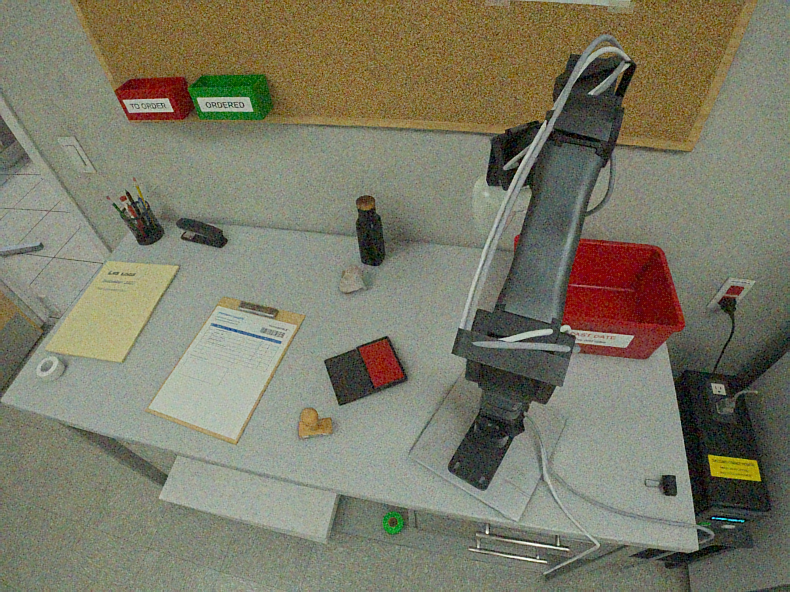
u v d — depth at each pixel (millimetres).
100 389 887
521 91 748
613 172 440
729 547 1034
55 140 1082
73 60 878
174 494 1384
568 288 978
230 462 775
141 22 773
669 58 645
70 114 1003
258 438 802
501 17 660
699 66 642
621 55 404
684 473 706
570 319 771
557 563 1273
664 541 642
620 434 761
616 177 853
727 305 1008
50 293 2356
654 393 805
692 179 814
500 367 360
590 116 385
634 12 608
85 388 891
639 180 846
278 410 836
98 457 1718
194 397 860
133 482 1646
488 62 721
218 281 1066
